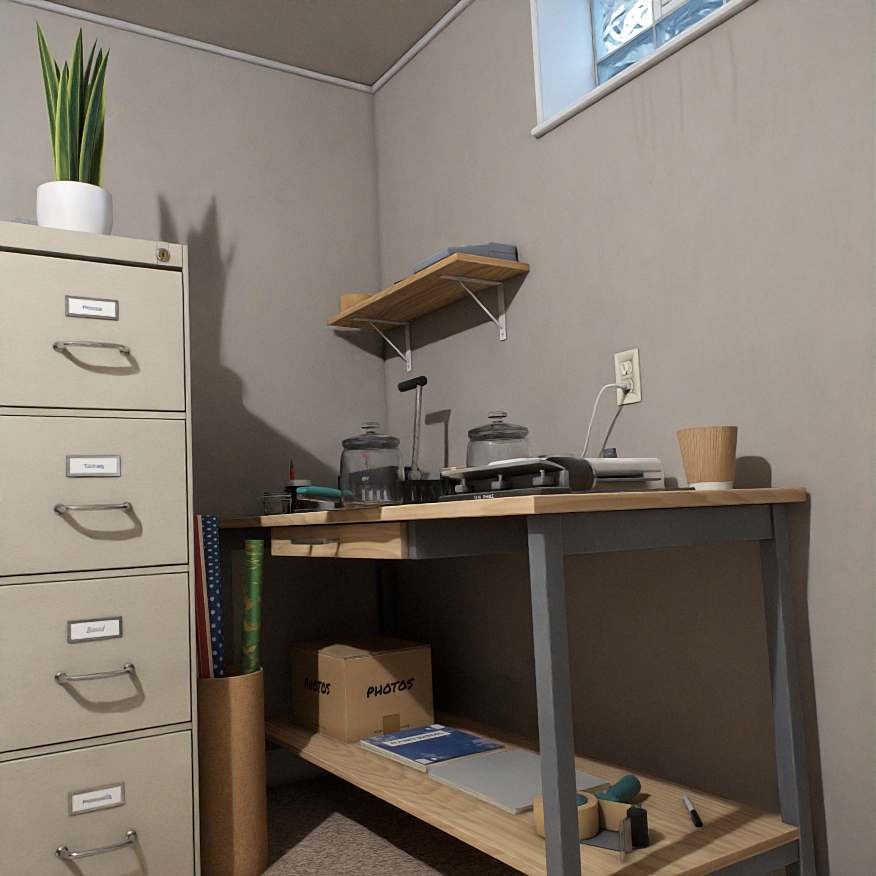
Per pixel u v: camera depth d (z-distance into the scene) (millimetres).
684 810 1503
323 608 2562
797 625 1493
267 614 2467
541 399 2089
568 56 2169
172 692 1650
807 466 1479
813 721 1465
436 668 2479
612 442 1881
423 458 2551
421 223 2574
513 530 1616
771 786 1533
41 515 1558
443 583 2452
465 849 1896
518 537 1620
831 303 1444
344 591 2604
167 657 1652
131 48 2421
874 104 1384
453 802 1601
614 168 1884
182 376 1723
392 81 2733
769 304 1547
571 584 1990
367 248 2771
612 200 1888
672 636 1731
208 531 1958
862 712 1391
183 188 2461
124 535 1632
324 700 2166
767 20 1556
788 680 1421
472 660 2326
